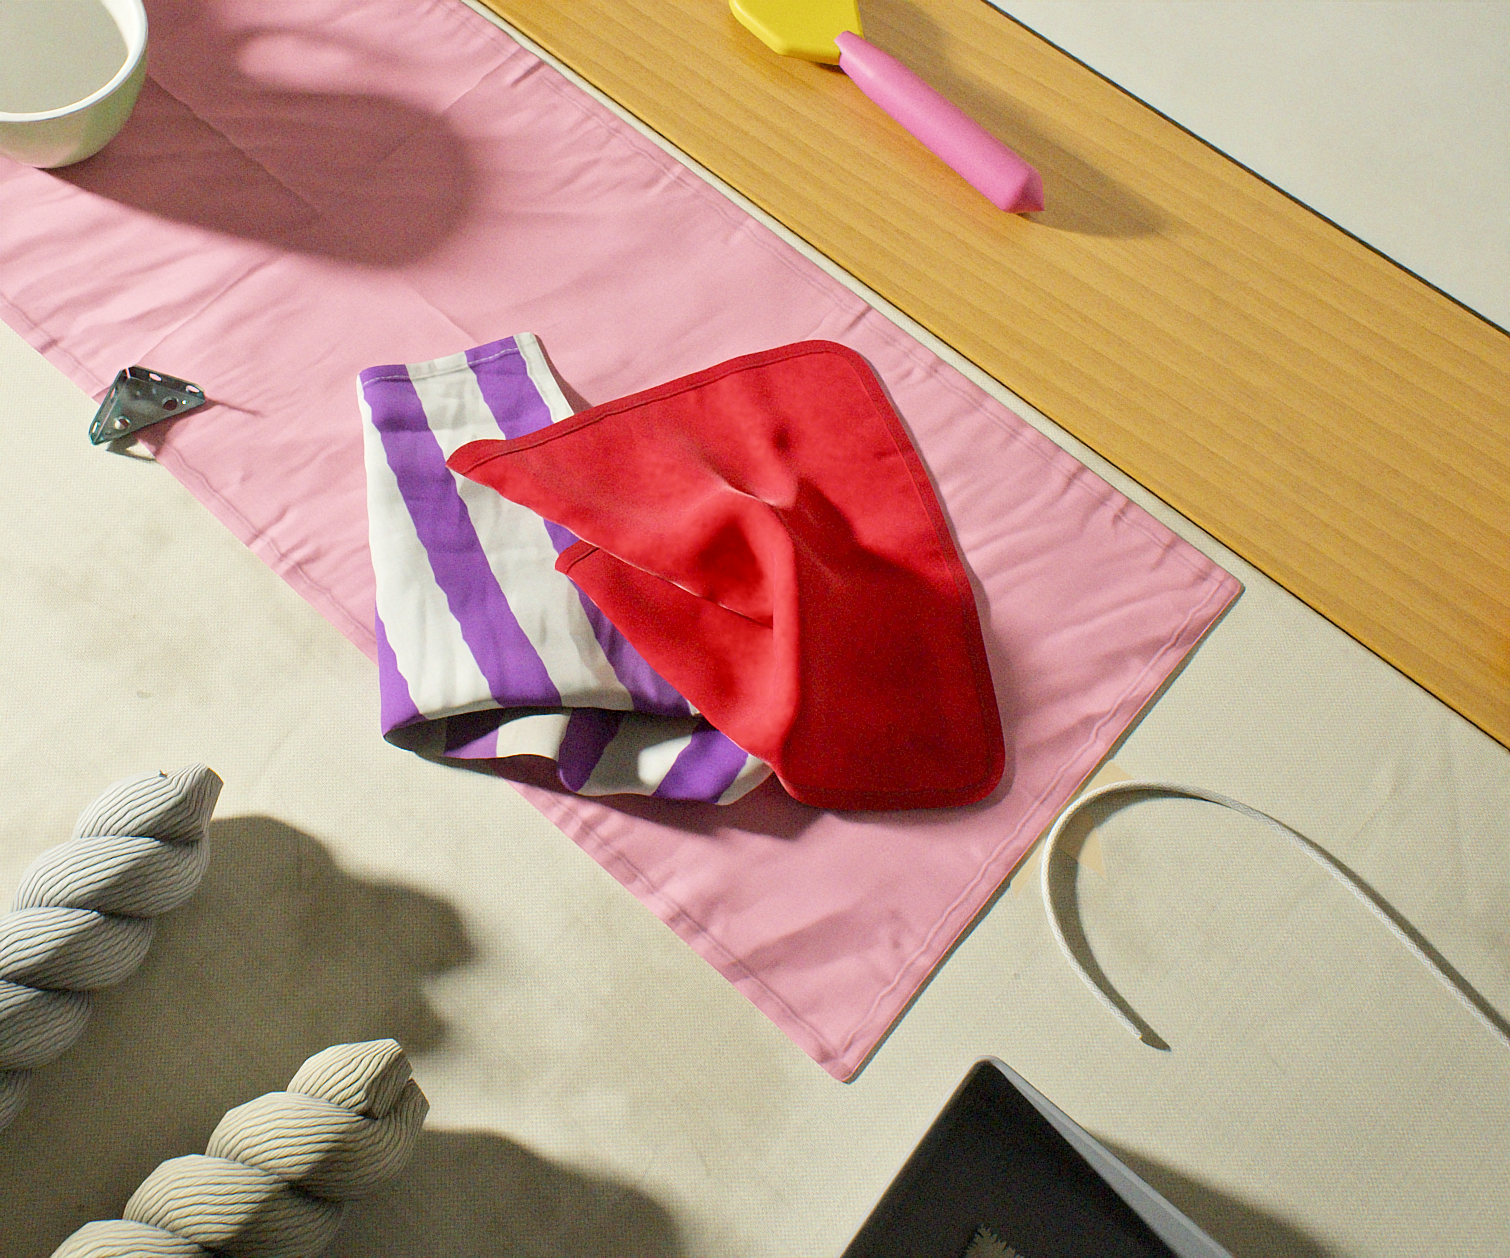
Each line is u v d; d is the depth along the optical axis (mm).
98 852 705
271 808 764
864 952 742
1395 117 871
